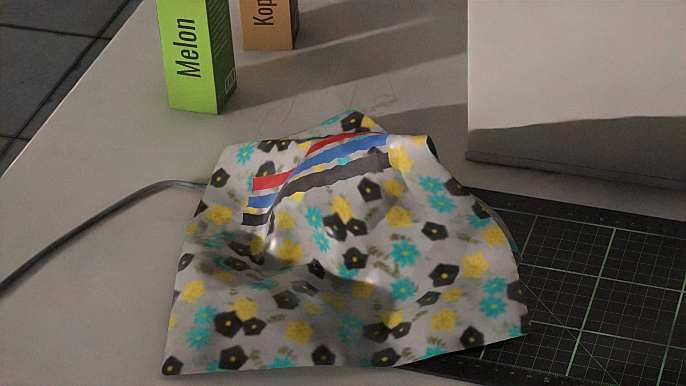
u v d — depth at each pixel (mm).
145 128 1135
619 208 1037
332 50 1207
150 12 1265
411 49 1203
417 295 963
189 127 1134
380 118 1132
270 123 1133
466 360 925
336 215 965
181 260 996
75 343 956
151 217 1052
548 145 1059
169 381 926
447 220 948
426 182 927
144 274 1005
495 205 1041
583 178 1064
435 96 1151
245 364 923
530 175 1070
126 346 952
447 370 919
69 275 1008
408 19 1238
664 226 1015
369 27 1231
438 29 1224
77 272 1010
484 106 1056
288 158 1037
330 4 1262
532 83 1035
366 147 941
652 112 1020
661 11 976
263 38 1205
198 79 1130
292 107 1148
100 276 1005
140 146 1118
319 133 1092
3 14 2761
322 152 977
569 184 1060
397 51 1202
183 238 1032
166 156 1106
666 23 980
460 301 939
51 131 1137
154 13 1263
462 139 1107
